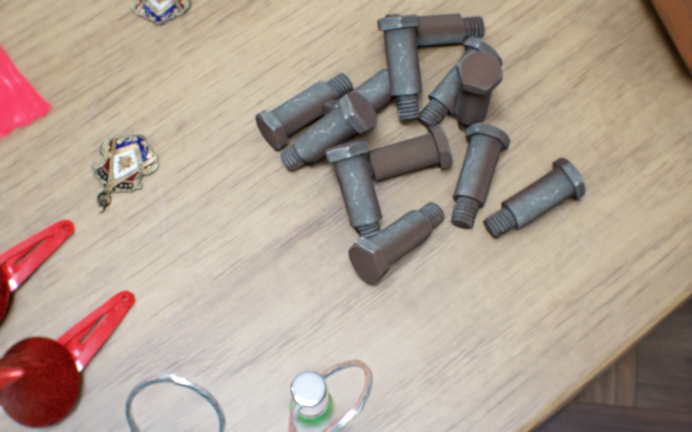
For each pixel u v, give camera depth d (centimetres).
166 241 41.8
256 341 40.2
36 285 41.1
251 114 43.9
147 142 43.5
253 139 43.5
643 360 115.2
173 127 43.7
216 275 41.2
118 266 41.4
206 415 39.1
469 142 43.3
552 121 43.7
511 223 41.0
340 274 41.2
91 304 40.8
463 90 40.7
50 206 42.4
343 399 39.3
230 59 44.9
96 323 40.5
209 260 41.5
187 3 45.9
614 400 113.6
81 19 45.8
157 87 44.4
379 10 45.8
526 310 40.6
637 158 43.0
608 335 40.1
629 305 40.6
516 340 40.1
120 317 40.3
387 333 40.3
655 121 43.6
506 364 39.8
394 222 40.5
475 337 40.2
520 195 41.1
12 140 43.6
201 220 42.1
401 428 38.9
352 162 40.2
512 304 40.7
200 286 41.0
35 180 42.8
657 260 41.3
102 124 43.8
